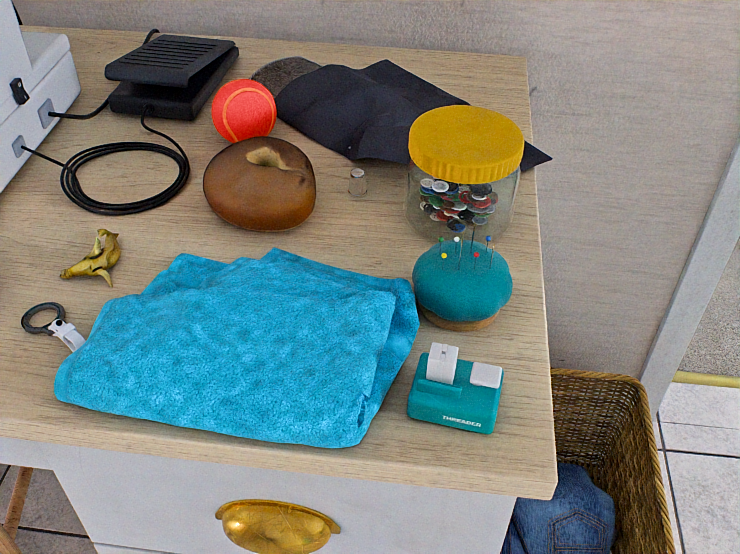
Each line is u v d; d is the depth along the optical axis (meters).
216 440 0.490
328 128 0.752
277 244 0.636
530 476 0.473
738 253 1.777
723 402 1.448
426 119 0.626
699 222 1.080
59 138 0.752
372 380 0.491
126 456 0.551
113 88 0.828
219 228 0.650
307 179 0.644
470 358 0.545
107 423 0.498
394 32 0.934
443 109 0.639
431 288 0.545
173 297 0.552
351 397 0.471
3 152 0.665
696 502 1.288
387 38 0.940
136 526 0.631
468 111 0.637
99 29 0.978
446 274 0.545
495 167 0.581
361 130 0.716
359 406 0.470
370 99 0.771
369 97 0.771
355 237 0.644
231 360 0.499
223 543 0.633
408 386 0.525
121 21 0.966
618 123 0.984
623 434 1.230
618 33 0.899
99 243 0.598
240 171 0.635
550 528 1.113
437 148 0.595
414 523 0.569
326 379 0.479
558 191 1.072
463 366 0.508
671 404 1.443
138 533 0.640
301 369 0.491
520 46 0.926
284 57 0.886
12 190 0.687
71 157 0.707
